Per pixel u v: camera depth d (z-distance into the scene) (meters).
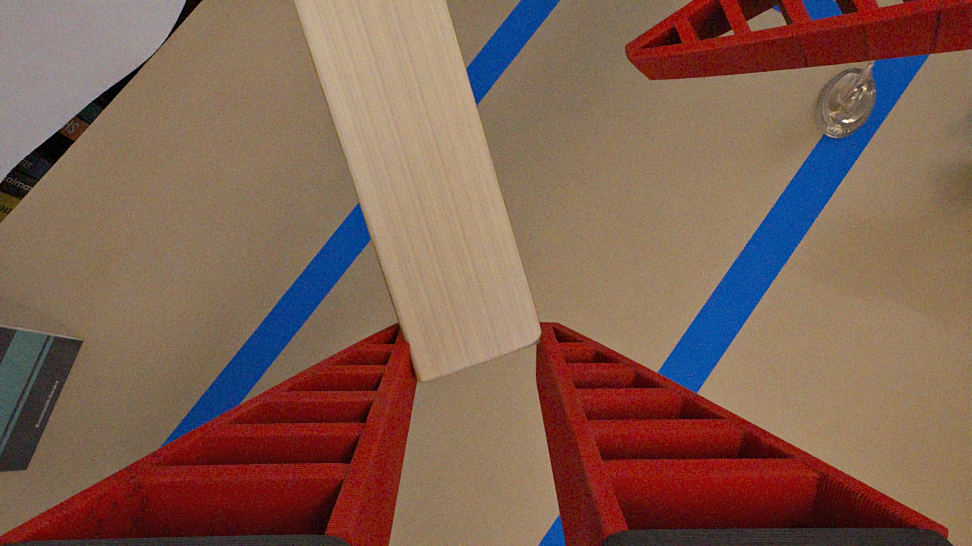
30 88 0.627
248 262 0.604
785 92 0.574
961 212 0.523
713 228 0.549
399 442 0.100
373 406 0.089
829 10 0.589
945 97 0.552
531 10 0.636
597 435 0.083
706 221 0.551
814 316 0.517
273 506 0.073
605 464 0.075
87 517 0.067
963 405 0.484
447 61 0.112
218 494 0.072
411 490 0.525
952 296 0.507
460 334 0.117
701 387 0.514
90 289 0.620
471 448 0.527
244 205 0.622
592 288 0.550
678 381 0.518
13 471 0.580
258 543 0.060
